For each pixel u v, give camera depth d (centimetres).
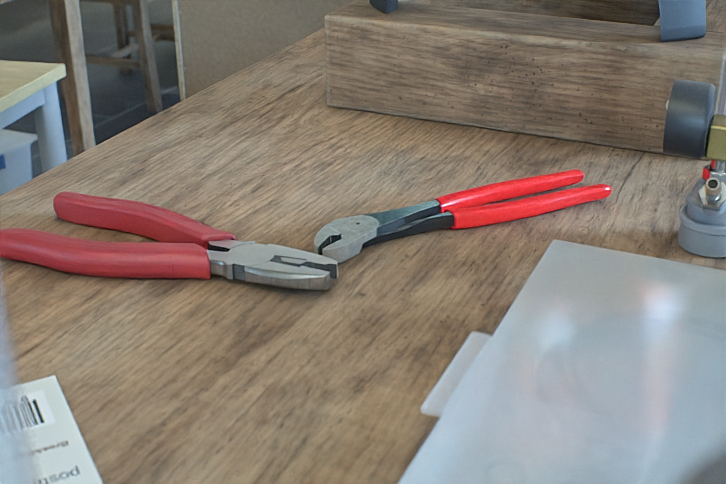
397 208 61.3
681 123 51.9
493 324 48.7
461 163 67.9
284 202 62.3
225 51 150.3
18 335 48.1
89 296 51.6
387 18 74.7
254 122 76.0
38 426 41.3
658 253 55.4
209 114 77.8
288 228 58.8
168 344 47.3
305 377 44.7
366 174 66.3
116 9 375.2
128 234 58.3
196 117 77.2
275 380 44.5
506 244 56.6
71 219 59.3
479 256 55.3
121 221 58.0
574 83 69.5
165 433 41.0
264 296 51.4
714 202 51.7
